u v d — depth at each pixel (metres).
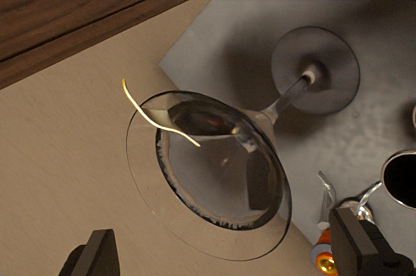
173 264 0.434
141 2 0.575
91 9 0.530
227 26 0.460
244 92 0.483
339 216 0.177
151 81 0.524
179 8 0.609
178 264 0.437
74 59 0.482
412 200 0.336
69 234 0.395
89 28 0.511
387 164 0.328
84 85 0.474
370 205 0.463
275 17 0.430
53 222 0.393
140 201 0.446
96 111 0.467
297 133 0.471
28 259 0.369
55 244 0.385
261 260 0.490
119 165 0.452
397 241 0.465
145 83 0.518
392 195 0.337
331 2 0.398
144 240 0.430
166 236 0.444
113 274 0.184
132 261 0.414
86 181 0.426
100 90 0.482
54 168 0.416
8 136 0.407
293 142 0.478
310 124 0.459
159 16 0.582
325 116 0.447
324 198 0.462
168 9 0.596
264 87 0.468
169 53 0.511
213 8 0.459
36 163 0.409
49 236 0.386
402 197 0.338
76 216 0.406
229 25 0.458
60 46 0.479
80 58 0.487
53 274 0.374
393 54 0.390
